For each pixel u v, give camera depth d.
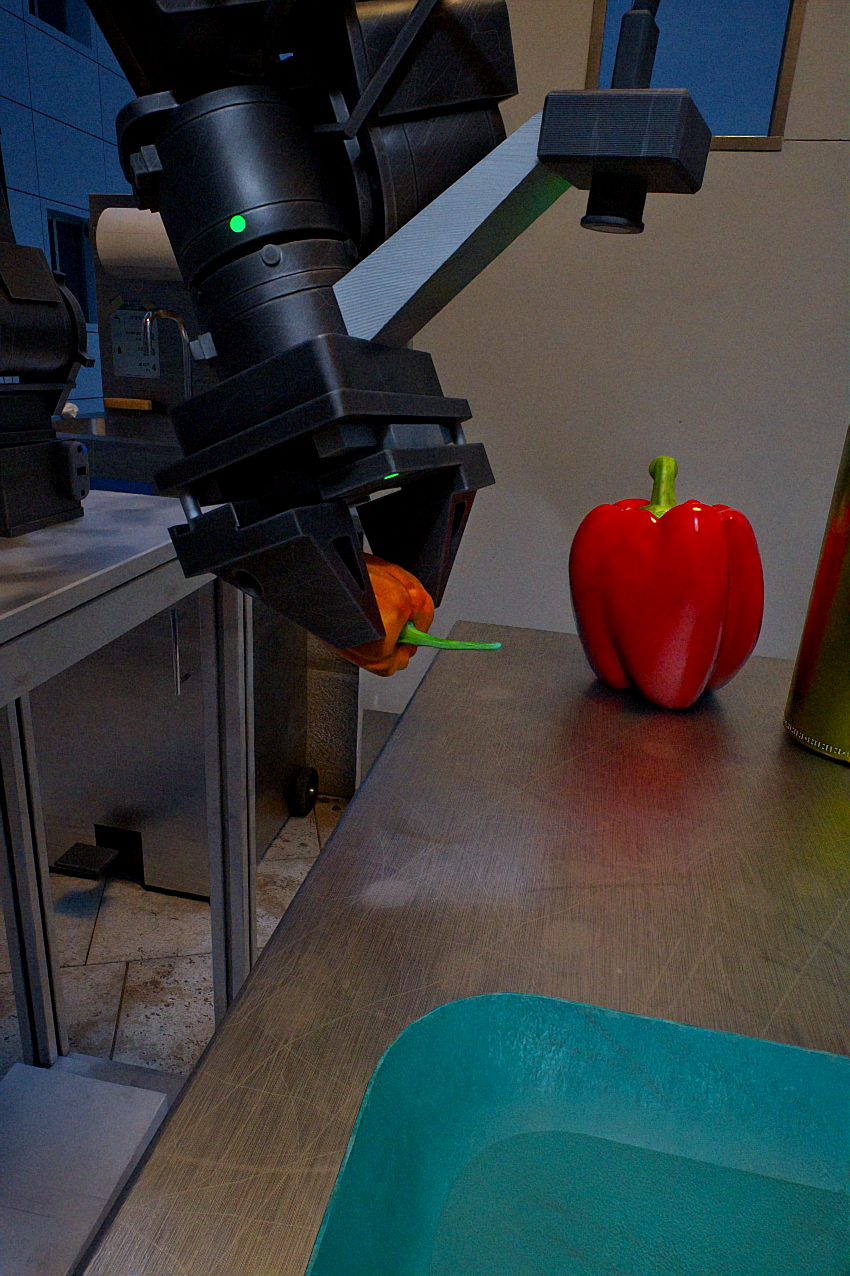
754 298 1.338
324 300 0.249
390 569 0.280
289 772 1.836
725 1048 0.163
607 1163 0.155
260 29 0.232
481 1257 0.137
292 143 0.248
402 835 0.260
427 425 0.272
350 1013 0.190
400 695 1.703
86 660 1.438
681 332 1.376
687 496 1.457
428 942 0.214
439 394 0.293
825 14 1.203
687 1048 0.164
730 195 1.300
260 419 0.239
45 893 0.994
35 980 1.005
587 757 0.318
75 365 0.632
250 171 0.242
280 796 1.796
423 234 0.232
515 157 0.214
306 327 0.247
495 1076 0.165
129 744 1.476
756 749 0.333
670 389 1.408
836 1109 0.158
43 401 0.645
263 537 0.234
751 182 1.288
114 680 1.439
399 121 0.255
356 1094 0.169
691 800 0.291
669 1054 0.164
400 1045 0.158
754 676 0.411
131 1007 1.343
